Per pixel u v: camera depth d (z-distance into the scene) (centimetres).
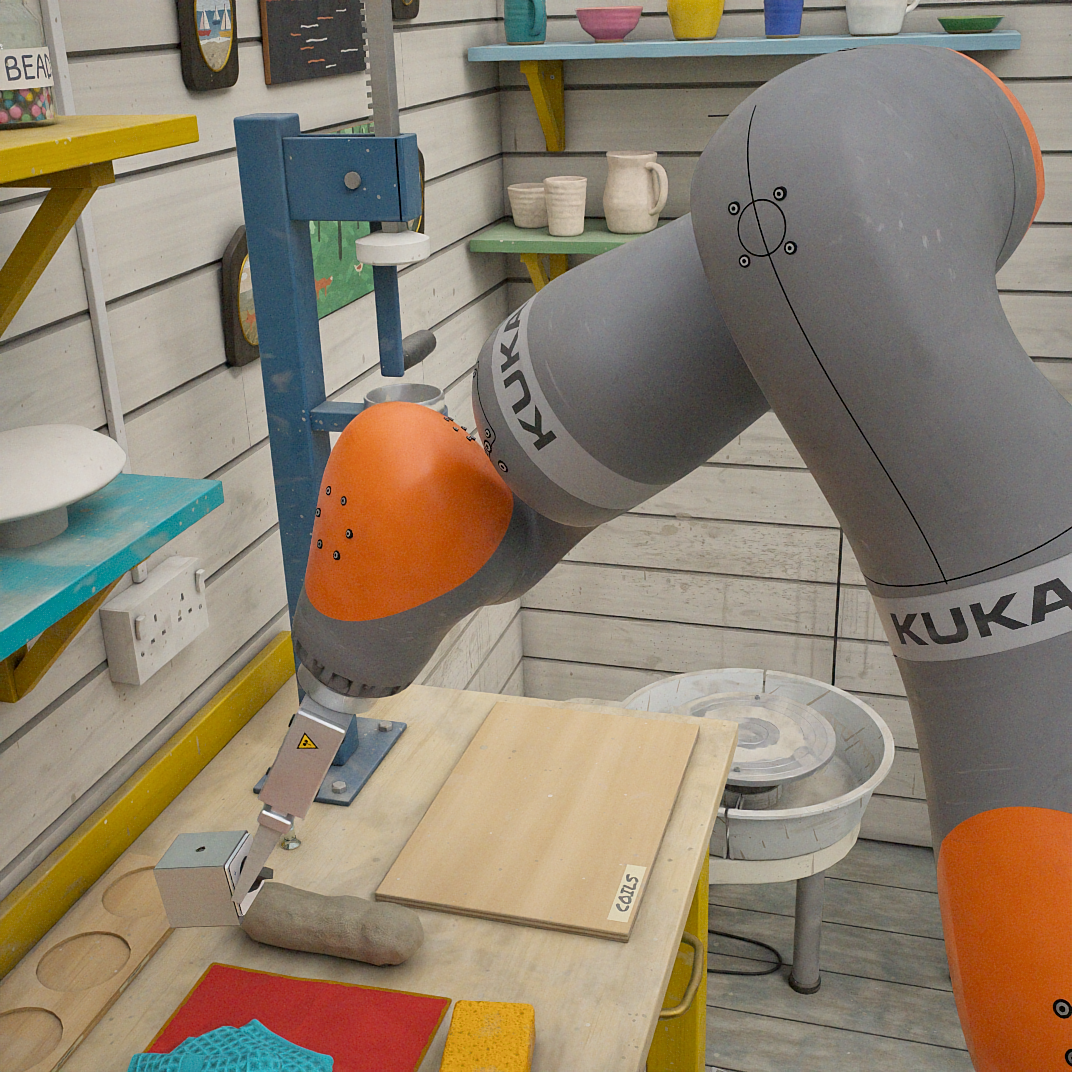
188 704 157.9
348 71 184.7
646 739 159.1
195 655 158.5
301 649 92.9
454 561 85.8
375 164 128.3
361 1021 118.3
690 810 147.1
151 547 111.1
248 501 168.2
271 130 129.5
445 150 225.4
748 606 275.0
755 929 262.2
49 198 103.2
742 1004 243.0
